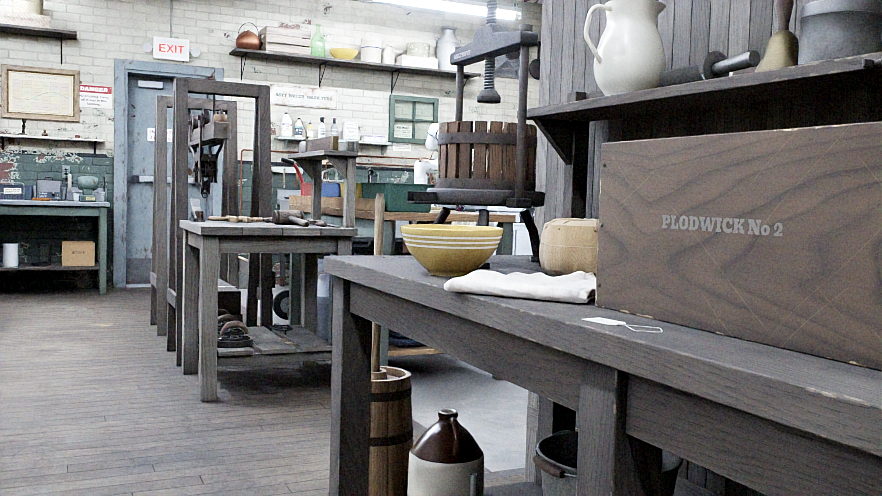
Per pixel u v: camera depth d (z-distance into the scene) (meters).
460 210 4.559
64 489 2.522
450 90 8.912
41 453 2.852
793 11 1.509
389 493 2.027
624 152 1.044
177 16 7.664
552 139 1.990
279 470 2.754
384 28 8.540
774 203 0.824
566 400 1.010
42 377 3.973
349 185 3.859
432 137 4.755
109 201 7.517
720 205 0.891
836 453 0.659
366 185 4.132
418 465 1.776
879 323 0.718
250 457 2.879
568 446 1.653
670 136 1.812
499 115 9.189
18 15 6.851
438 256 1.422
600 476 0.921
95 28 7.372
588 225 1.483
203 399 3.620
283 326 4.366
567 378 1.008
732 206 0.875
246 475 2.696
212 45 7.816
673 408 0.834
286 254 8.254
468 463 1.765
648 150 1.001
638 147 1.018
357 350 1.785
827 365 0.737
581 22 2.124
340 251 3.845
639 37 1.665
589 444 0.940
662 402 0.849
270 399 3.689
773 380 0.680
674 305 0.957
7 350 4.588
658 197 0.984
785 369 0.713
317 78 8.274
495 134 1.672
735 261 0.871
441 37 8.626
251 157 8.042
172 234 4.592
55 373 4.066
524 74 1.633
